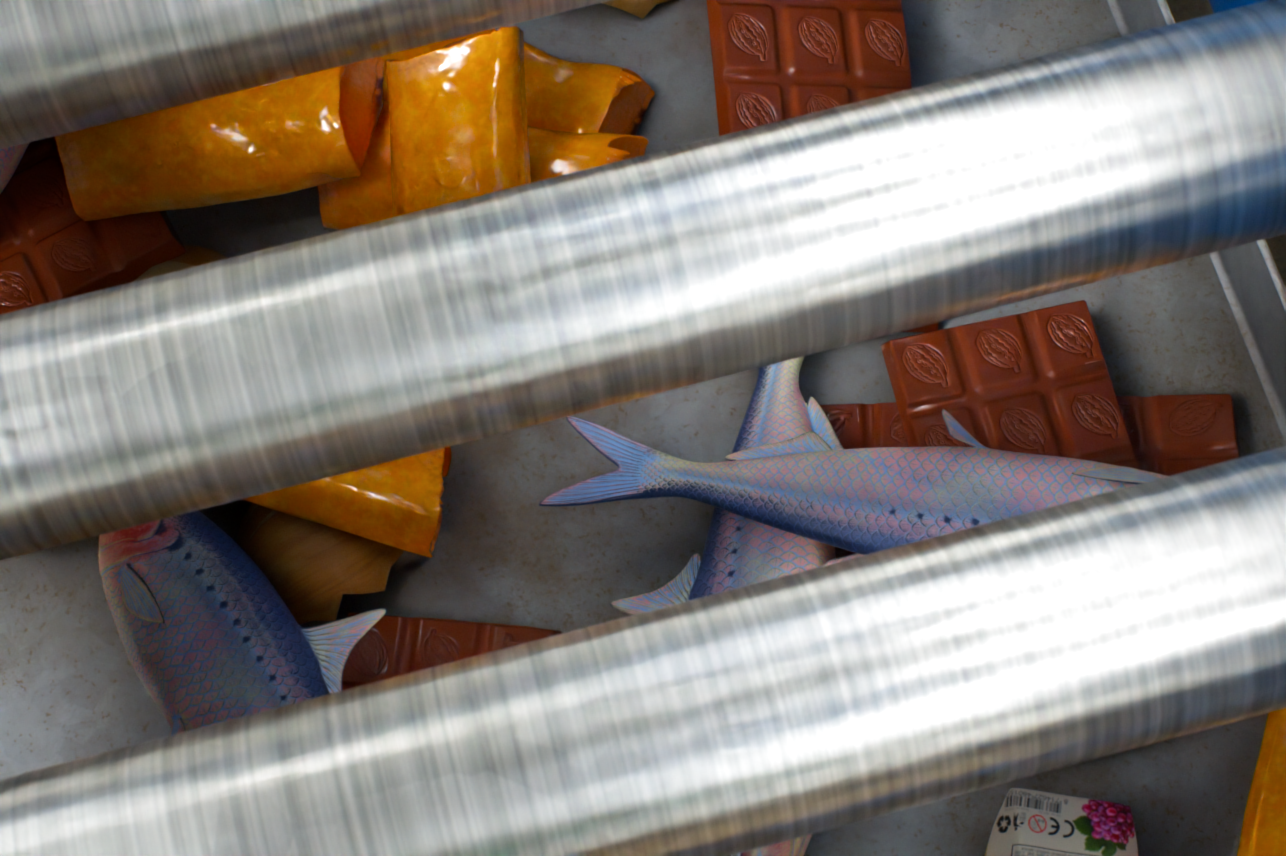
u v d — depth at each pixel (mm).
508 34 844
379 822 470
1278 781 785
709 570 821
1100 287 885
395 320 514
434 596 849
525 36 941
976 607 480
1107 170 523
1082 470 799
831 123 531
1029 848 762
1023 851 761
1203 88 526
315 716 483
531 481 865
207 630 795
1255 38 531
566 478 865
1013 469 803
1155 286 884
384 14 565
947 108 528
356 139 868
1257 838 779
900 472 807
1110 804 770
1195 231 534
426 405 520
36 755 833
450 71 845
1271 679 487
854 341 539
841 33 904
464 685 483
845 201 519
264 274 520
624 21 941
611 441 829
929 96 533
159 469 516
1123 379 870
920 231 521
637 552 852
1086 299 884
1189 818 805
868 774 480
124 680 842
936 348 860
